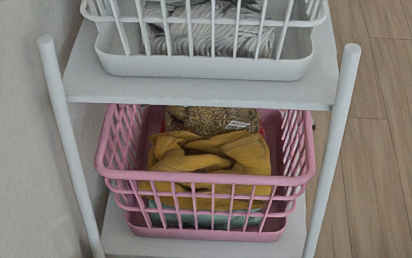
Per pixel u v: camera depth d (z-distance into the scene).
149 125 1.383
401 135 2.006
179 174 0.977
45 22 0.852
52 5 0.880
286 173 1.192
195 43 0.855
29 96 0.799
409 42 2.368
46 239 0.894
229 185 1.082
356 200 1.817
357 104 2.113
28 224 0.809
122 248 1.158
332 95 0.841
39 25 0.825
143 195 1.130
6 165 0.721
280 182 0.969
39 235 0.859
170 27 0.863
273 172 1.284
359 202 1.811
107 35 0.909
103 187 1.307
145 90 0.851
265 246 1.159
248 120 1.218
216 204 1.112
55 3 0.895
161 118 1.396
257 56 0.813
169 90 0.851
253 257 1.142
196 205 1.118
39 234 0.859
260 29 0.770
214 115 1.234
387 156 1.940
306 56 0.872
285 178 0.969
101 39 0.878
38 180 0.851
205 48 0.857
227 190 1.089
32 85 0.809
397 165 1.912
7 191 0.726
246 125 1.209
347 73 0.758
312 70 0.879
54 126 0.923
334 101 0.811
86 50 0.917
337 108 0.806
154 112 1.387
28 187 0.807
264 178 0.970
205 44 0.855
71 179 0.962
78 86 0.859
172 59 0.833
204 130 1.218
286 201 1.153
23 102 0.776
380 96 2.142
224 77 0.858
